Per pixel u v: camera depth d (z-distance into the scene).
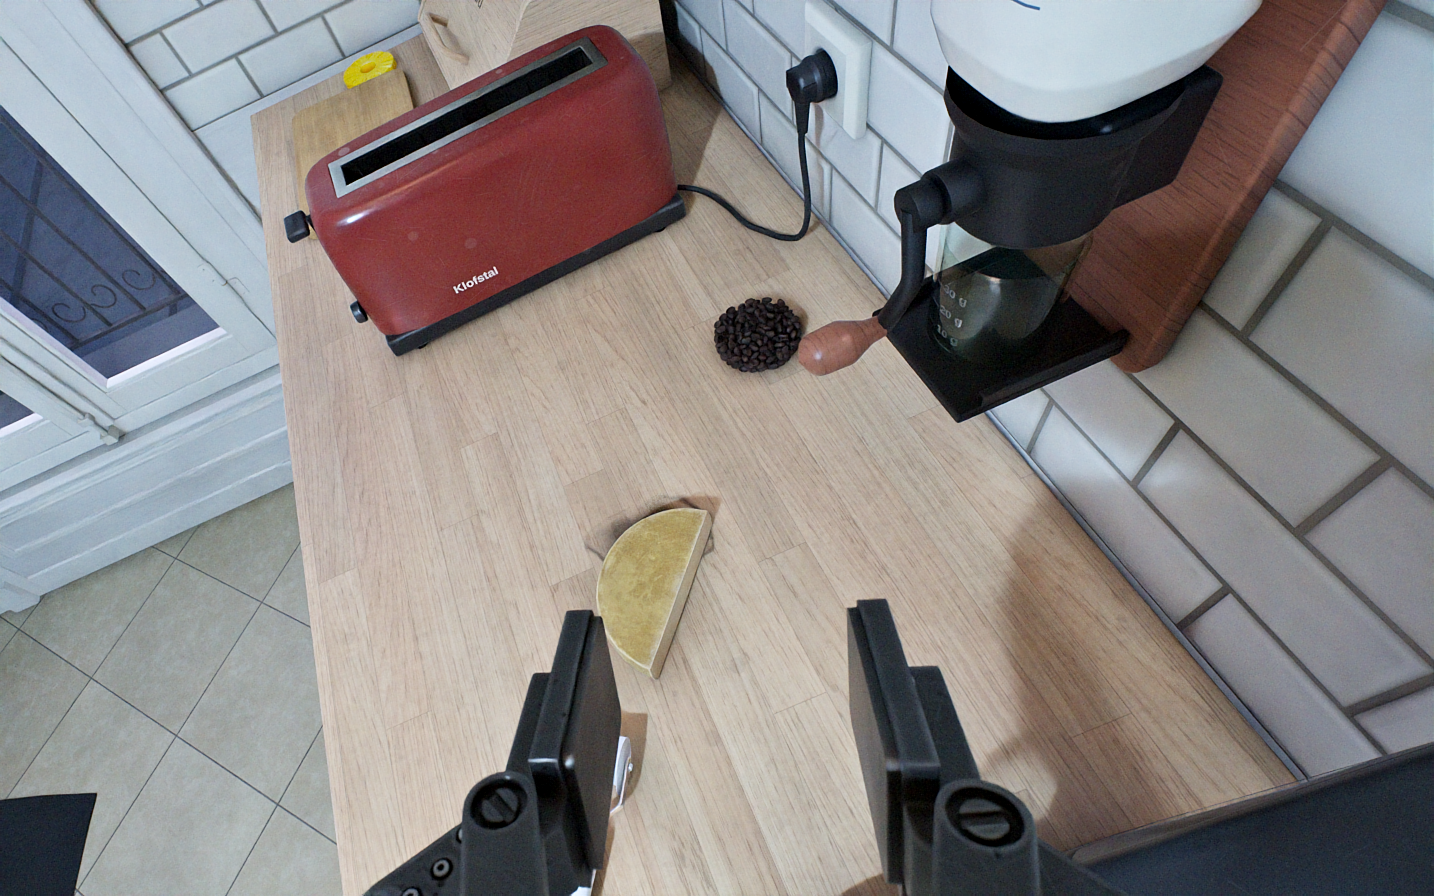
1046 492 0.573
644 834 0.528
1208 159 0.320
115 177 1.304
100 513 1.869
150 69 1.165
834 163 0.698
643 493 0.668
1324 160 0.293
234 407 1.738
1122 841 0.318
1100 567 0.536
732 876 0.500
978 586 0.552
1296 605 0.398
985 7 0.266
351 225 0.703
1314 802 0.194
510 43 0.859
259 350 1.684
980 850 0.098
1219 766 0.461
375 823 0.583
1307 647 0.402
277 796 1.559
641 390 0.727
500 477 0.720
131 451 1.719
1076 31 0.245
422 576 0.686
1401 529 0.325
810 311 0.721
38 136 1.218
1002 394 0.411
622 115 0.707
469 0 0.990
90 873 1.584
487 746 0.590
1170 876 0.193
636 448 0.695
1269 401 0.361
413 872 0.117
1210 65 0.302
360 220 0.701
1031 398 0.551
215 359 1.666
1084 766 0.479
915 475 0.609
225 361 1.679
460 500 0.719
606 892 0.516
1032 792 0.479
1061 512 0.563
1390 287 0.290
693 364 0.726
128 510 1.900
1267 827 0.193
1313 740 0.426
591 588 0.635
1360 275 0.298
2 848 1.667
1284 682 0.429
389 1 1.196
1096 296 0.418
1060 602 0.532
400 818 0.579
